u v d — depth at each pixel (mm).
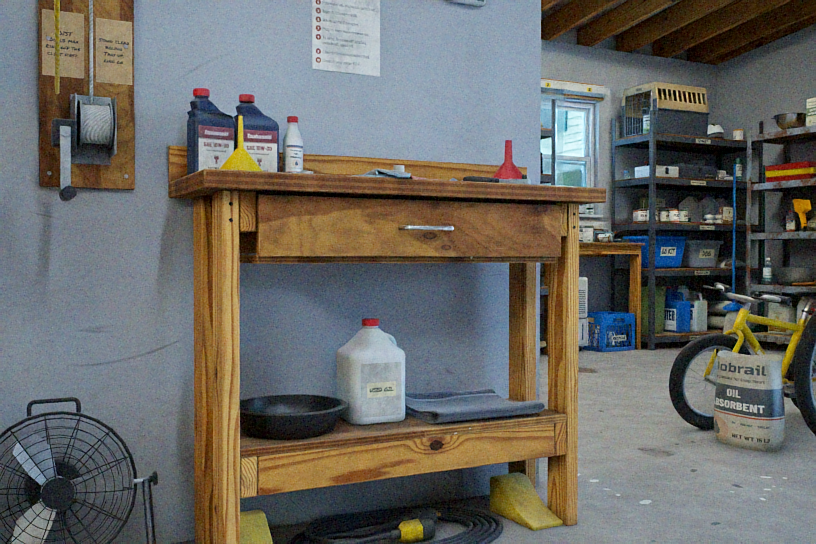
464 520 2198
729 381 3128
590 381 4722
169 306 2045
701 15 6079
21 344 1895
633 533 2137
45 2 1887
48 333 1921
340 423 2063
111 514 1839
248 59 2125
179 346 2058
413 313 2355
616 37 6889
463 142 2420
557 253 2138
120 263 1991
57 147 1826
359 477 1916
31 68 1895
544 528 2169
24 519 1741
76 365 1949
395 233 1925
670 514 2295
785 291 6107
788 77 6593
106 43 1948
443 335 2401
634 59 6812
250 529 1939
